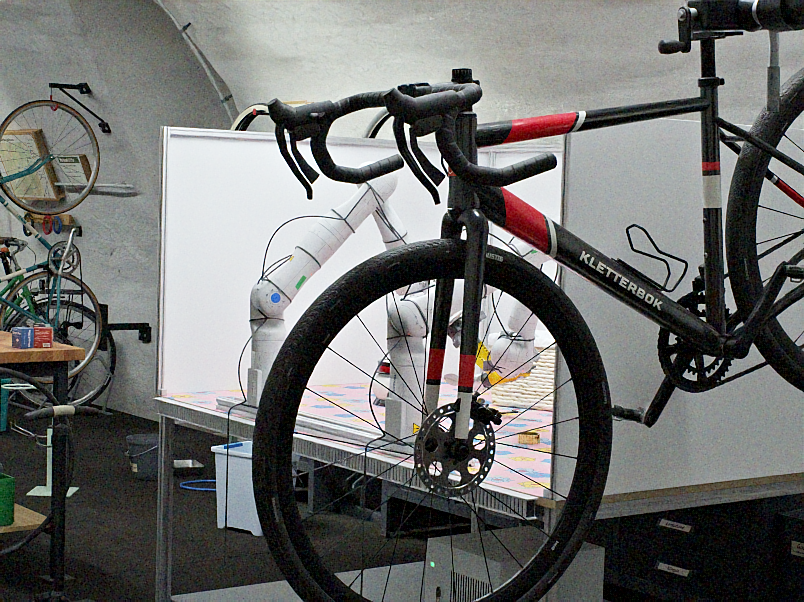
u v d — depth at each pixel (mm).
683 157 3256
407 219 5021
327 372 4884
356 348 4941
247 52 7700
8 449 8356
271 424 2467
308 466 6929
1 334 5970
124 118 9152
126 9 8716
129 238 9689
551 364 4413
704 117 2871
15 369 5450
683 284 3284
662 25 5566
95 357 9759
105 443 8652
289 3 7110
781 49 5248
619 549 5068
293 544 2510
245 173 4661
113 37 8872
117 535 6380
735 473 3420
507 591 2727
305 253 4085
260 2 7262
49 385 10732
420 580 4886
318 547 6281
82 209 10075
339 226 4105
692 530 4769
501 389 4498
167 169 4488
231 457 6503
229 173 4630
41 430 9036
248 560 6022
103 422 9418
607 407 2791
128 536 6368
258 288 4065
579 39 5936
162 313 4517
